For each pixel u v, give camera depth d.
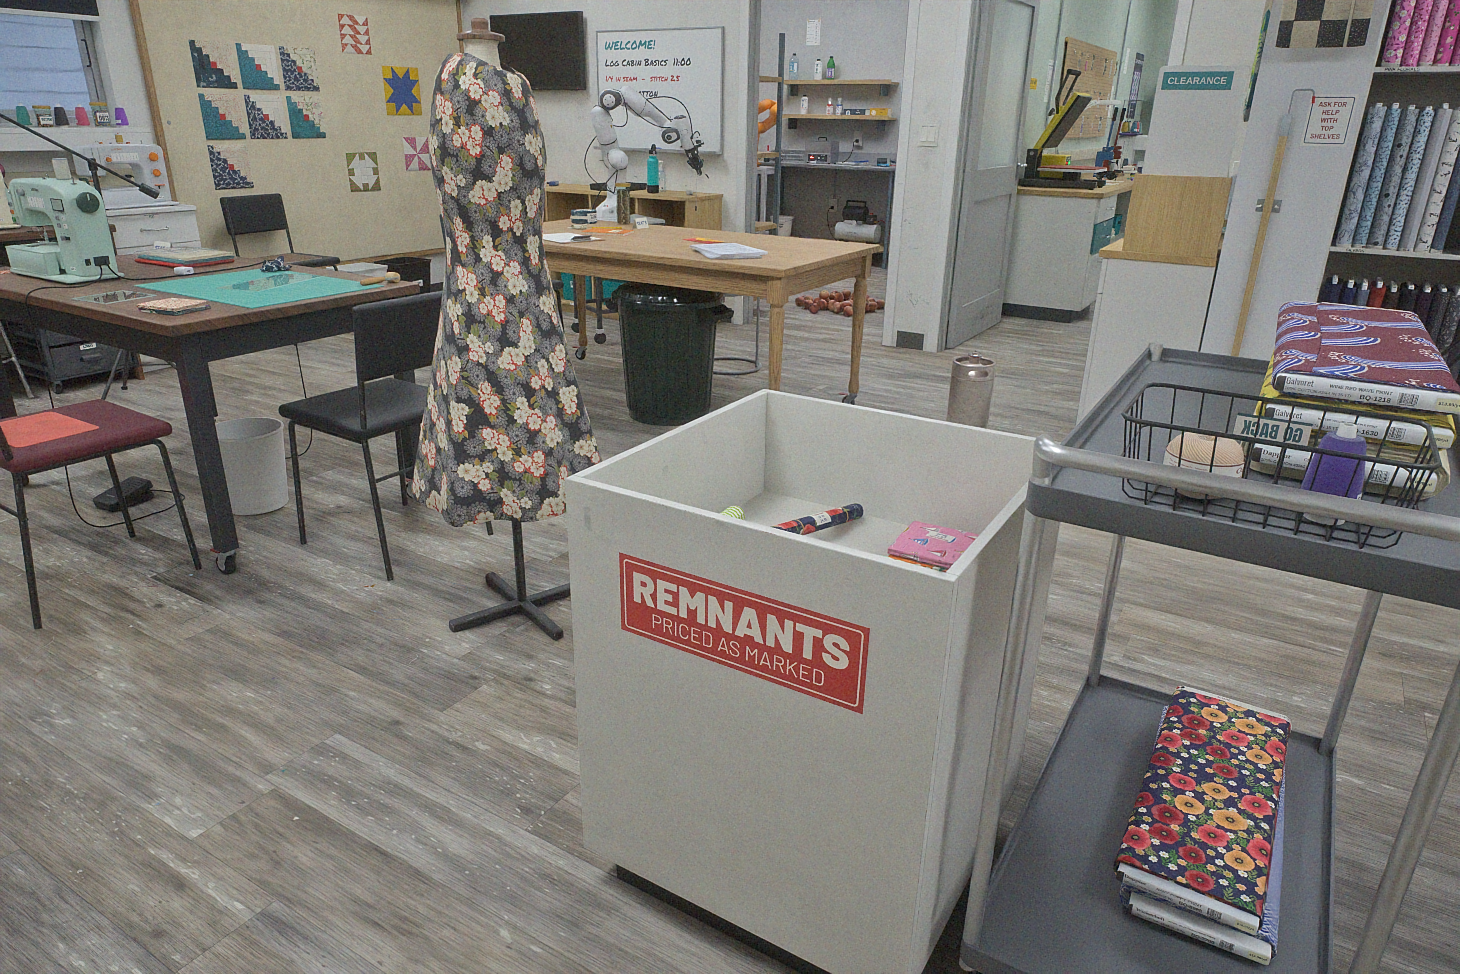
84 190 2.910
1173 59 4.450
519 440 2.186
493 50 2.062
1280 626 2.577
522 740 2.057
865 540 1.702
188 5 5.041
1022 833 1.600
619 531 1.364
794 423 1.832
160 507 3.217
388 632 2.472
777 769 1.343
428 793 1.892
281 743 2.034
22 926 1.571
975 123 5.140
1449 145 3.804
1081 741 1.840
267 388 4.599
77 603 2.589
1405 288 4.034
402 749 2.021
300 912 1.607
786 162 8.816
